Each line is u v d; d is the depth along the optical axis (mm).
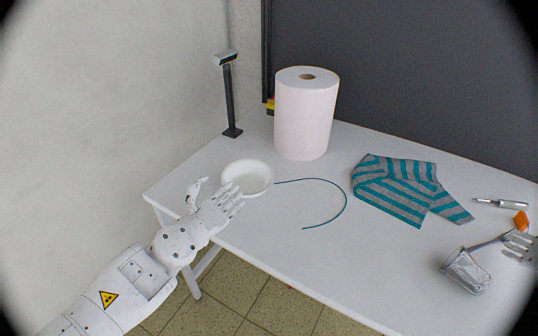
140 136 914
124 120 835
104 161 816
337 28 874
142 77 840
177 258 414
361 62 897
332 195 747
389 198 727
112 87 758
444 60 751
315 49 958
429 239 625
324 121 788
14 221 609
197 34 985
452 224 657
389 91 901
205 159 881
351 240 631
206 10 979
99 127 764
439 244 612
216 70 1156
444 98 812
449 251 595
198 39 999
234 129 989
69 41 603
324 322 1158
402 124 941
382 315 491
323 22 886
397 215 682
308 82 744
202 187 777
